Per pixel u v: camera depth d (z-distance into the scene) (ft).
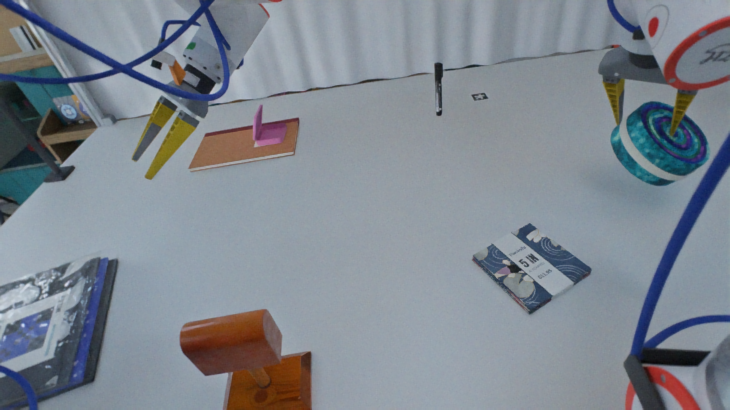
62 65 3.695
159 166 1.978
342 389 1.658
